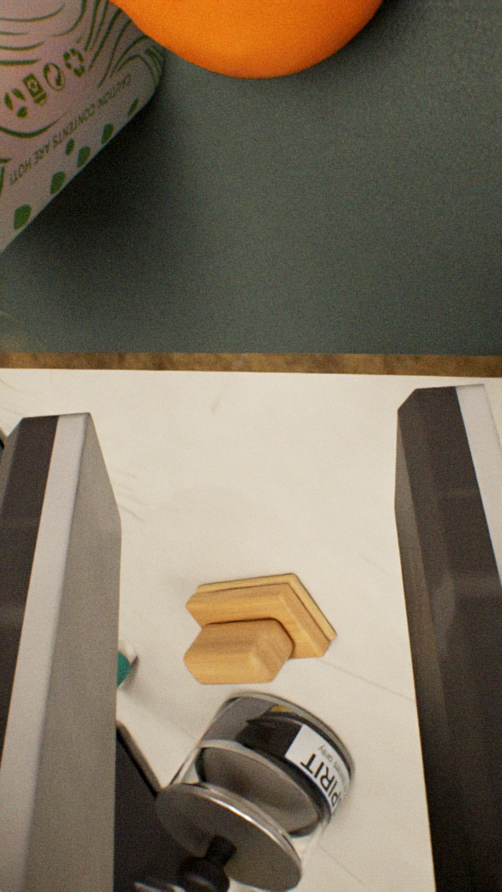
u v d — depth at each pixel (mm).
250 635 381
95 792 98
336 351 310
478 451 101
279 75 224
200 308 326
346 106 258
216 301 321
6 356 390
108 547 115
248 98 270
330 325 305
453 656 85
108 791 104
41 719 82
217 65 221
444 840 88
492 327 277
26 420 109
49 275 350
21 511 99
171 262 320
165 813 437
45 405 397
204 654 389
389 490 335
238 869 438
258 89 267
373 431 322
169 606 442
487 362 285
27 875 73
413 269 278
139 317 342
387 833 476
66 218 330
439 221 265
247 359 329
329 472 343
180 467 380
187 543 407
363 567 365
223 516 385
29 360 384
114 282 337
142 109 289
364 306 294
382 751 433
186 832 439
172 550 415
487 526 94
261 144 277
